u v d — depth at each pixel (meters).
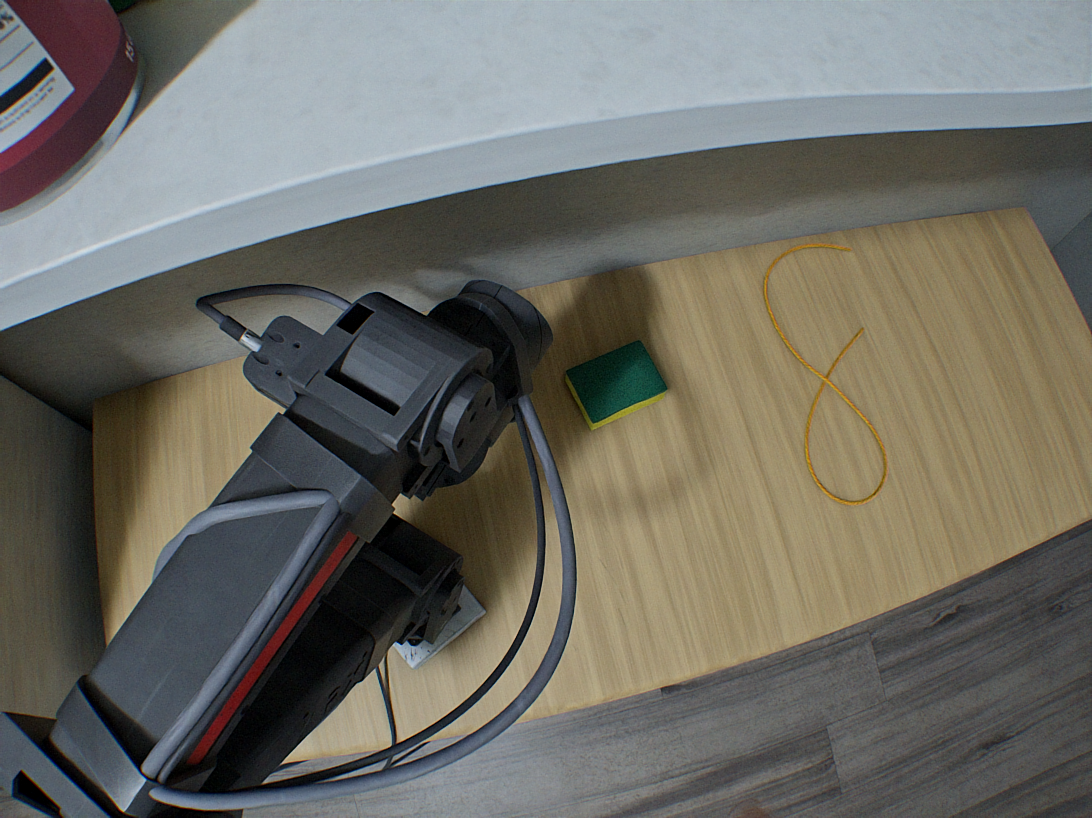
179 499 0.638
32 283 0.145
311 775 0.222
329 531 0.246
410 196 0.163
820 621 0.592
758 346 0.687
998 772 1.303
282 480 0.264
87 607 0.624
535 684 0.265
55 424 0.642
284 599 0.232
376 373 0.290
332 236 0.553
